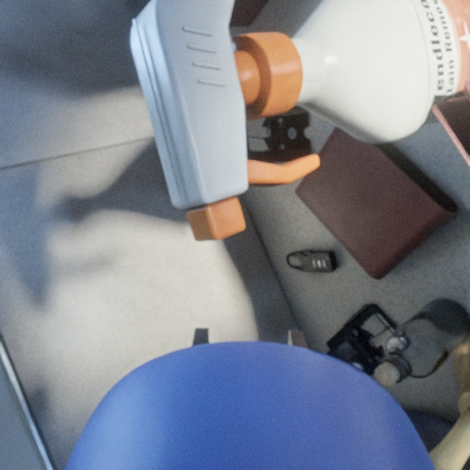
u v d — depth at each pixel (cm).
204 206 15.3
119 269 41.7
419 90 21.1
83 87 44.5
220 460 6.2
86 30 46.4
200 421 7.0
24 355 35.7
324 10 19.7
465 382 32.7
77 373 37.4
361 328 43.6
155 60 14.6
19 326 36.0
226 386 7.7
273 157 44.7
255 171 16.7
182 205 15.9
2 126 39.3
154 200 45.5
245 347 9.0
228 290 47.5
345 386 8.2
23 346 35.8
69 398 36.6
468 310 34.2
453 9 23.6
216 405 7.3
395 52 20.0
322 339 48.9
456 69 23.5
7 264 36.7
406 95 20.7
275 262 51.1
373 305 41.4
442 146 31.7
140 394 8.2
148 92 15.5
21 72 41.5
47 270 38.2
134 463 6.5
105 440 7.4
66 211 40.4
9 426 34.7
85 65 45.3
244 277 49.0
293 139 42.6
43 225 39.0
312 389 7.8
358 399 7.9
